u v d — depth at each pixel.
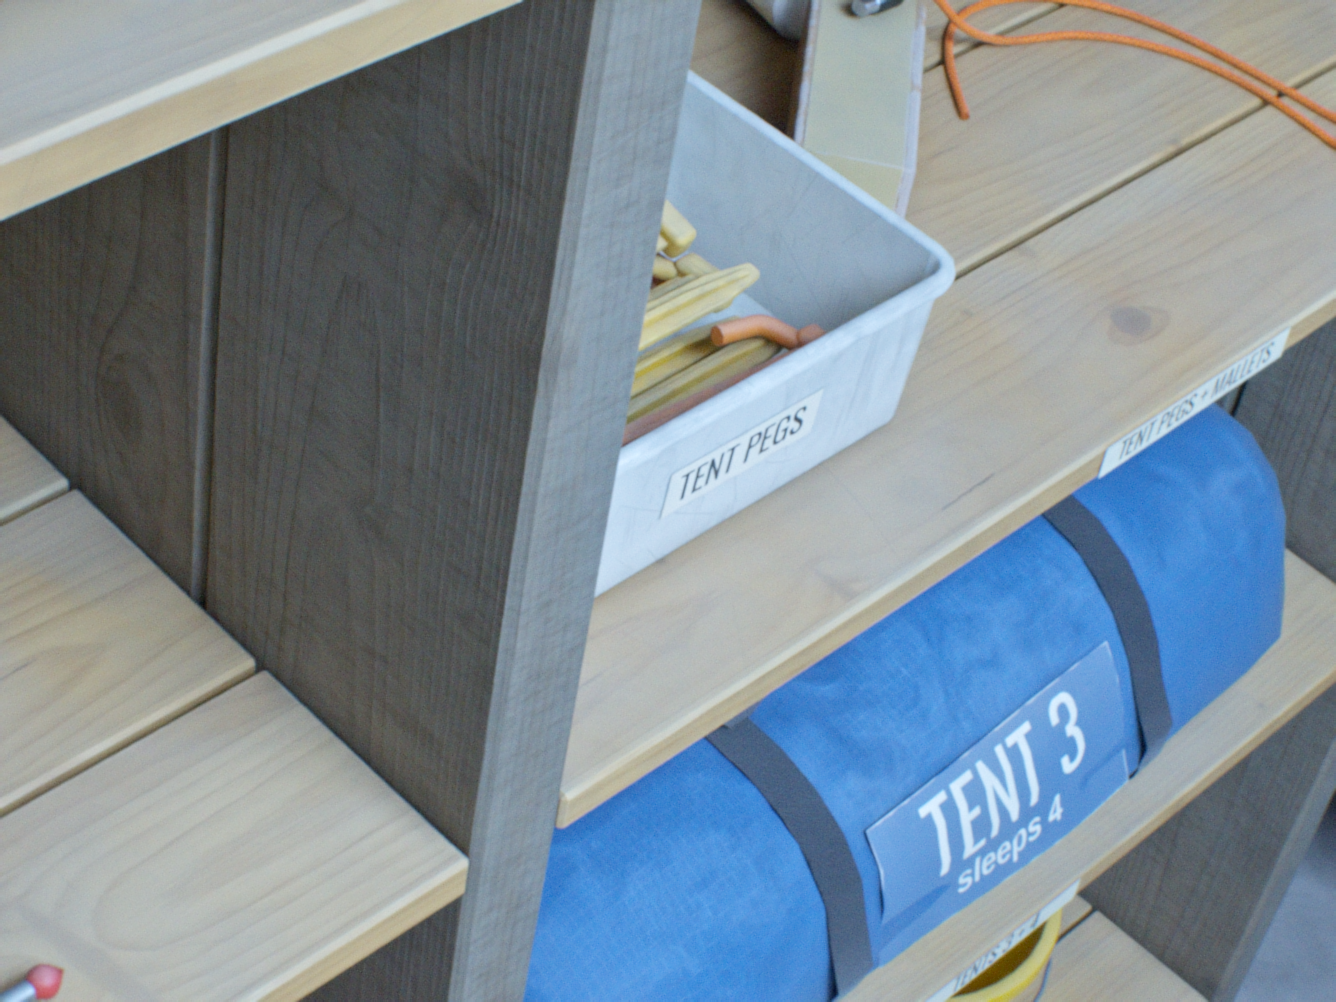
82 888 0.971
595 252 0.831
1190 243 1.358
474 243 0.852
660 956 1.326
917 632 1.490
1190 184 1.396
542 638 0.947
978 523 1.183
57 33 0.663
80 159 0.644
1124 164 1.400
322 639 1.024
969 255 1.323
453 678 0.967
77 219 1.031
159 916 0.967
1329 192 1.411
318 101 0.882
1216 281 1.338
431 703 0.986
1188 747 1.693
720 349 1.227
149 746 1.024
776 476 1.166
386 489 0.948
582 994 1.307
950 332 1.277
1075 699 1.528
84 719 1.029
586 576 0.945
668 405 1.170
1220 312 1.320
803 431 1.155
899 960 1.538
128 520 1.101
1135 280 1.328
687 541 1.142
